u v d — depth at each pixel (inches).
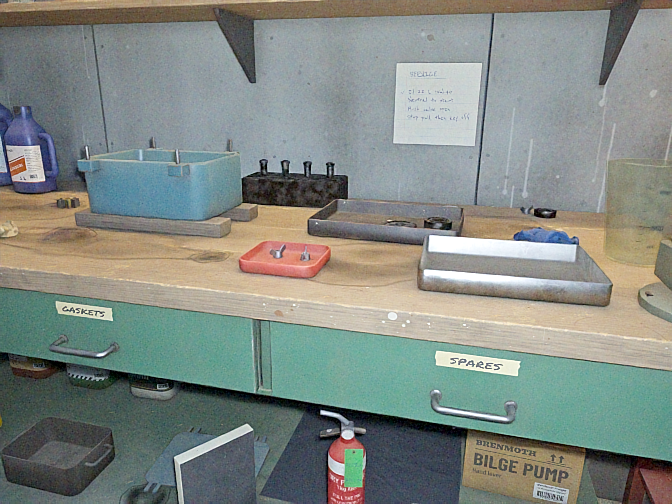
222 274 31.03
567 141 48.35
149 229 40.19
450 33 48.18
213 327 30.03
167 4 44.30
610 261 34.26
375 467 51.39
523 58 47.24
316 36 51.41
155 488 48.04
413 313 25.95
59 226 41.77
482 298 27.75
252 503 45.02
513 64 47.60
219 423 58.07
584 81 46.52
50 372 66.92
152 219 39.85
